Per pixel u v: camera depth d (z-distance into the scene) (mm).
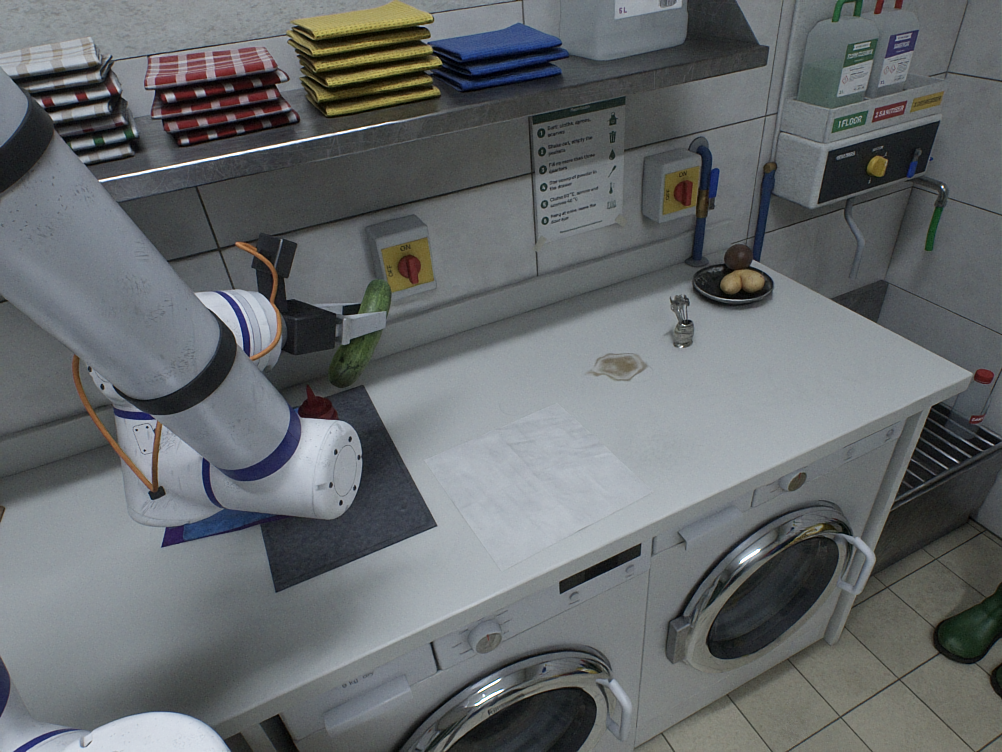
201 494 648
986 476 1818
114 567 948
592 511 964
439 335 1371
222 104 798
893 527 1706
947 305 1867
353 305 900
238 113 813
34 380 1085
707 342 1295
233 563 937
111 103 774
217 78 779
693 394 1168
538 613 1007
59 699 789
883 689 1625
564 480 1019
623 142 1347
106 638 853
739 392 1162
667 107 1355
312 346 780
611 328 1363
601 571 1024
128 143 796
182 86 809
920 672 1650
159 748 433
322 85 895
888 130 1467
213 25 944
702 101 1385
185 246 1082
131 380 454
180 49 942
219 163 767
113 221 391
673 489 988
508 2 1110
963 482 1763
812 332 1296
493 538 937
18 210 339
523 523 956
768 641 1456
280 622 853
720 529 1113
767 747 1535
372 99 882
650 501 973
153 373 454
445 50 969
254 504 641
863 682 1640
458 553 922
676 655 1297
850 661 1686
